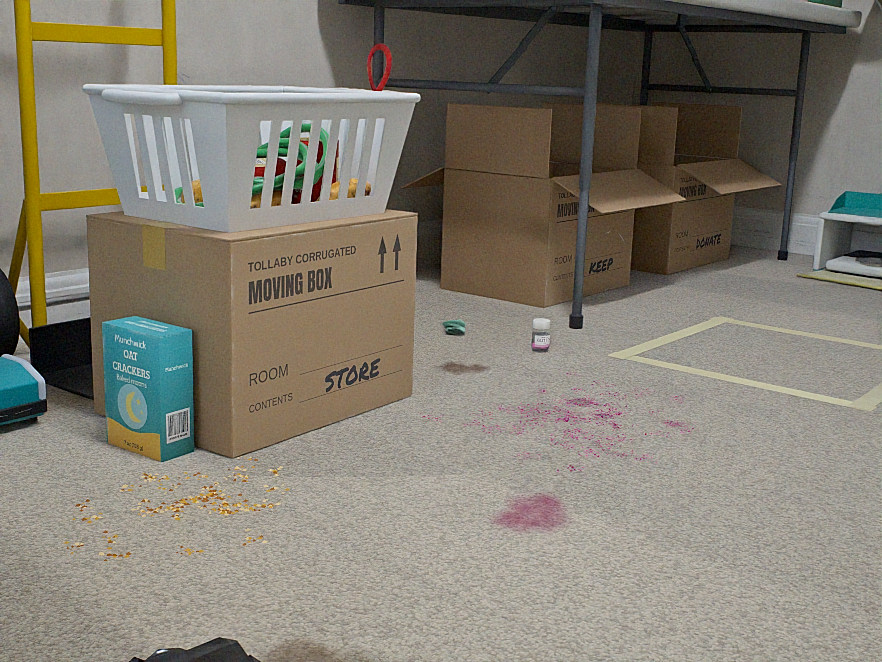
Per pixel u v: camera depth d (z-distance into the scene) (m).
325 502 1.398
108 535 1.280
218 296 1.496
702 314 2.571
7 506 1.351
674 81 3.699
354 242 1.670
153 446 1.521
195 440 1.577
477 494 1.442
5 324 1.838
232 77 2.415
